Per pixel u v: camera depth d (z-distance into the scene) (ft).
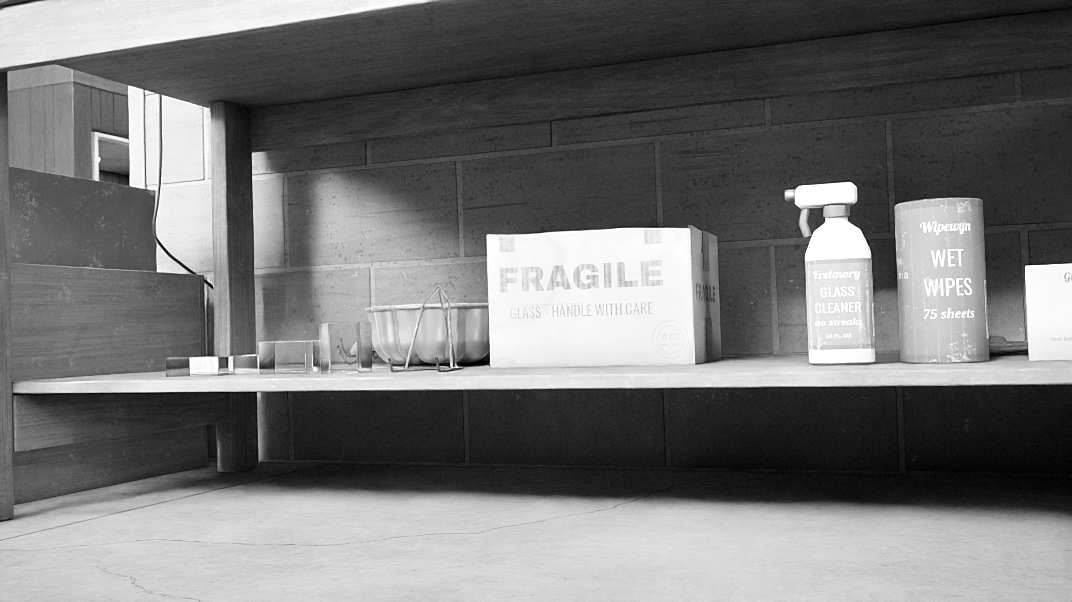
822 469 6.030
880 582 3.462
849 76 5.793
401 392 7.014
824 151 6.063
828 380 3.867
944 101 5.834
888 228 5.928
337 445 7.180
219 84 6.501
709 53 6.075
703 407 6.282
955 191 5.806
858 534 4.254
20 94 29.141
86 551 4.377
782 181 6.145
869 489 5.387
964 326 4.174
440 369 4.889
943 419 5.807
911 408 5.867
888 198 5.938
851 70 5.790
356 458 7.126
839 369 3.936
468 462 6.836
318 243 7.264
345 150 7.196
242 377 4.967
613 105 6.276
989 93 5.752
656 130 6.419
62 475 6.038
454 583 3.623
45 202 6.339
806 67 5.877
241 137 7.082
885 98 5.947
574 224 6.600
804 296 6.087
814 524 4.493
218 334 6.911
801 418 6.077
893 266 5.917
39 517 5.282
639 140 6.464
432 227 6.952
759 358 5.506
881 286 5.937
